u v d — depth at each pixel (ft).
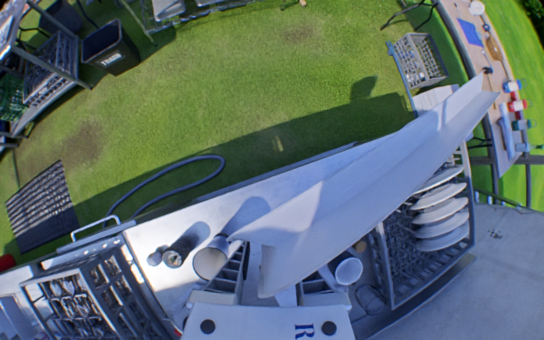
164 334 1.802
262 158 4.686
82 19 3.699
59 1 2.519
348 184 0.268
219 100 4.498
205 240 1.715
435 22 5.211
